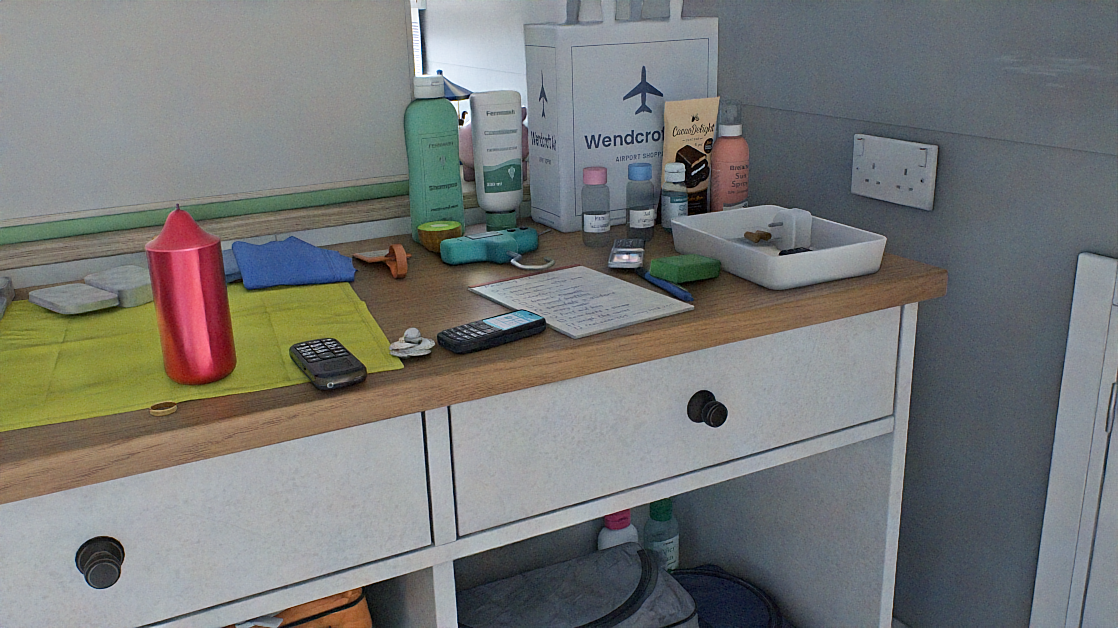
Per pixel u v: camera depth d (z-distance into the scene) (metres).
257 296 1.119
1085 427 1.187
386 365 0.900
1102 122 1.119
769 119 1.629
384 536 0.931
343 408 0.844
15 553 0.783
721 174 1.341
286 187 1.362
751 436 1.111
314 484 0.885
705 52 1.396
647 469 1.055
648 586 1.310
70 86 1.211
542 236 1.352
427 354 0.927
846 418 1.173
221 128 1.303
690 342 0.996
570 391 0.984
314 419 0.834
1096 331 1.153
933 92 1.321
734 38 1.668
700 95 1.411
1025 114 1.204
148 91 1.252
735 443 1.103
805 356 1.117
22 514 0.778
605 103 1.341
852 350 1.148
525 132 1.500
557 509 1.020
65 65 1.203
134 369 0.910
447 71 2.828
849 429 1.181
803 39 1.522
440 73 1.663
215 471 0.840
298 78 1.331
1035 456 1.278
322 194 1.382
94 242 1.239
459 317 1.029
